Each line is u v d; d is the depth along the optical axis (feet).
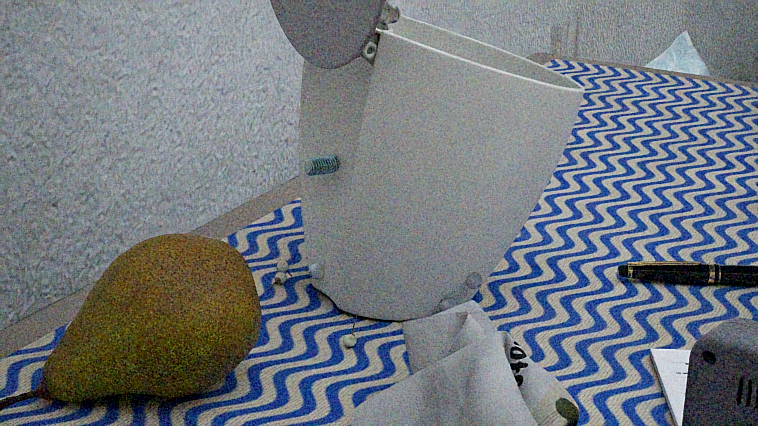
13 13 2.956
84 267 3.314
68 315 2.721
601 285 2.951
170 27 3.449
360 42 2.462
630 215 3.350
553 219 3.305
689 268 2.956
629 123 4.061
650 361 2.625
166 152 3.525
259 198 3.371
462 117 2.538
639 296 2.905
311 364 2.560
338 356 2.594
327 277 2.805
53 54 3.089
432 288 2.698
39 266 3.170
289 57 3.967
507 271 3.001
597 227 3.267
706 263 2.971
